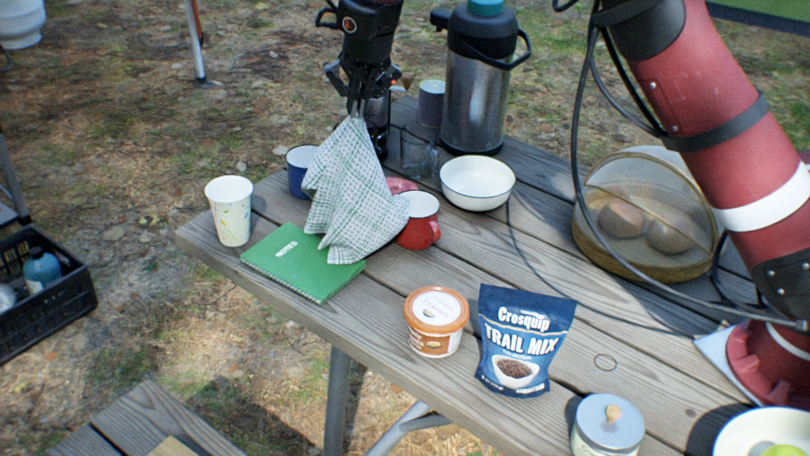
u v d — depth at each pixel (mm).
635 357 1228
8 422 1977
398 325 1265
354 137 1270
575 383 1180
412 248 1416
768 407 1063
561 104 3453
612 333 1271
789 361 1133
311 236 1423
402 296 1335
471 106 1598
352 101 1246
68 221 2644
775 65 3866
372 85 1220
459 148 1666
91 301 2288
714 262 1016
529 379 1120
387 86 1235
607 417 1046
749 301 1345
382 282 1352
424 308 1200
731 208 842
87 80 3462
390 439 1935
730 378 1192
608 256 1375
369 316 1279
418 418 2003
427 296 1222
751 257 873
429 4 4335
